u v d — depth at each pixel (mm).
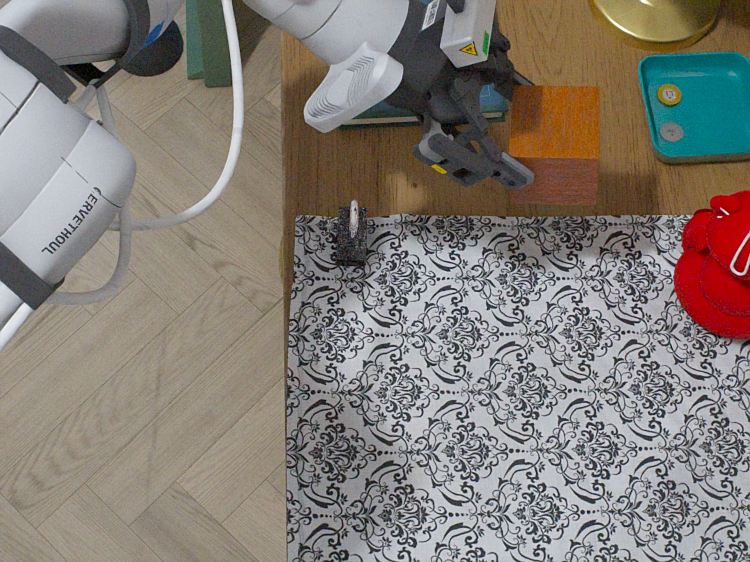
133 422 1954
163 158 2143
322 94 964
